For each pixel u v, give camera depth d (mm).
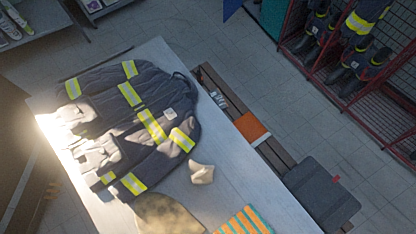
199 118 1044
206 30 2414
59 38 2384
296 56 2277
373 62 1745
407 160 1803
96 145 930
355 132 1984
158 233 869
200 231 868
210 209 903
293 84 2168
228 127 1026
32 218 1687
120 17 2479
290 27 2206
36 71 2252
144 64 1112
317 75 2097
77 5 2489
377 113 1953
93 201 923
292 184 1108
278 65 2247
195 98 1050
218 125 1030
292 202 906
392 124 2000
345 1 1964
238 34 2388
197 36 2390
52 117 1022
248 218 884
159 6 2527
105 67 1119
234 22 2441
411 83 1892
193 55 2310
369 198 1790
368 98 2094
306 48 2305
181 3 2538
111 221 894
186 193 927
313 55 2052
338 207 1060
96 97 1067
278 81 2184
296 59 2265
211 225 882
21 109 1698
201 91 1095
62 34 2401
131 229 883
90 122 980
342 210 1058
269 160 1430
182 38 2384
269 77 2202
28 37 2089
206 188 932
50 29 2121
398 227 1715
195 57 2301
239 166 962
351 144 1948
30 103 1081
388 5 1520
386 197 1791
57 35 2396
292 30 2269
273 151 1468
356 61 1789
